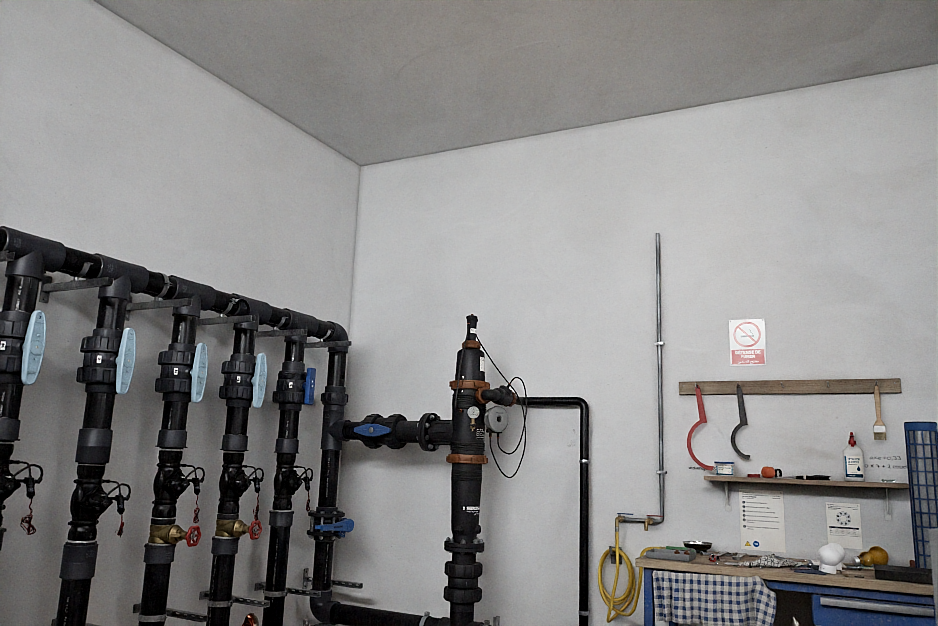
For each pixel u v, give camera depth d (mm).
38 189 3232
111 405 3202
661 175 4366
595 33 3649
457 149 5067
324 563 4422
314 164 4950
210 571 3955
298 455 4634
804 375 3809
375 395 4986
